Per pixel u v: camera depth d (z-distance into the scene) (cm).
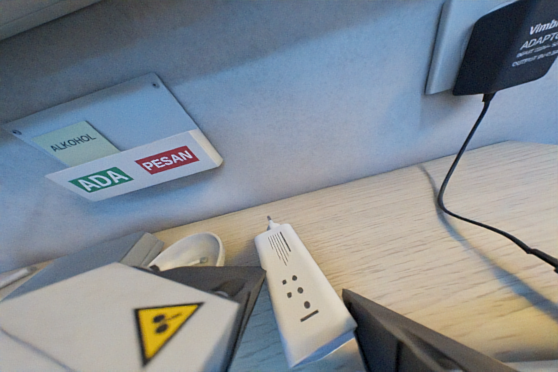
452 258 10.3
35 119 12.5
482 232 11.2
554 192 12.3
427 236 12.0
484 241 10.6
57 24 9.8
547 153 16.1
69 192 17.8
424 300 8.8
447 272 9.7
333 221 15.9
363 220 15.0
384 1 10.8
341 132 16.9
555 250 9.2
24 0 8.1
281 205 21.0
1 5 8.0
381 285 10.0
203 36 10.9
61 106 12.2
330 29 11.5
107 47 10.7
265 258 8.8
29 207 18.5
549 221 10.6
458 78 13.6
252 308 6.4
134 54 11.1
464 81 13.3
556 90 16.7
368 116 16.1
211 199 21.1
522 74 11.4
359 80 13.9
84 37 10.3
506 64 10.9
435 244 11.3
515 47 10.3
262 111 14.6
